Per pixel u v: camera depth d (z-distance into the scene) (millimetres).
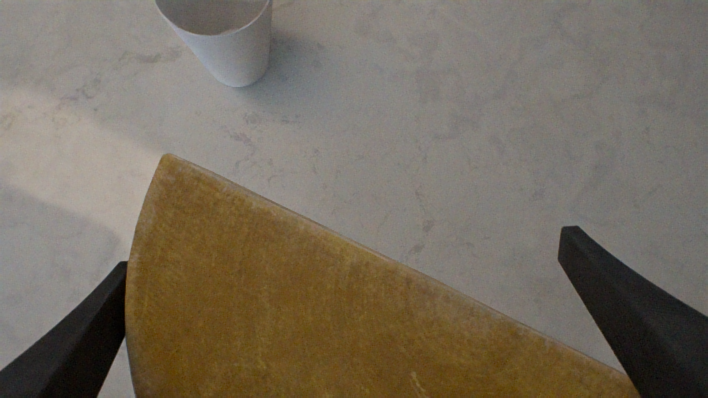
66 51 472
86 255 434
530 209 458
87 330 95
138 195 446
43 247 434
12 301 424
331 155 461
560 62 489
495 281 443
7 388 81
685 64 494
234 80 451
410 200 455
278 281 102
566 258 114
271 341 101
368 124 468
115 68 470
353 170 459
